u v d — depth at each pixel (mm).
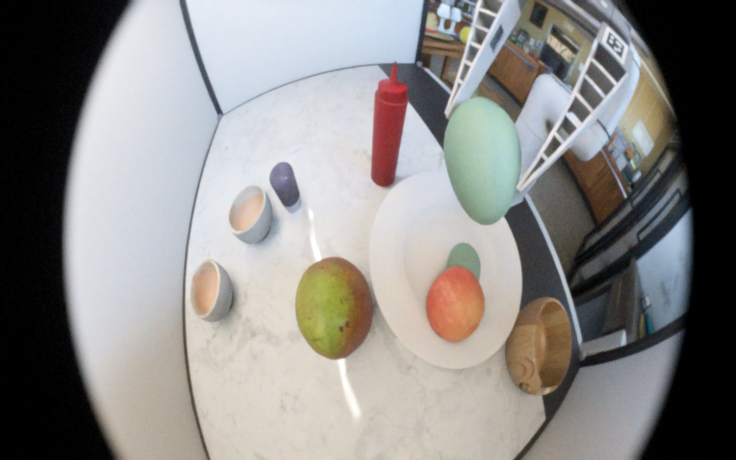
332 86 545
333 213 349
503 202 92
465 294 195
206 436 155
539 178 1633
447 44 1035
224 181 371
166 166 224
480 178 92
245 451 169
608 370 125
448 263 278
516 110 2305
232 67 397
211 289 250
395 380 250
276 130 444
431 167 412
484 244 325
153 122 151
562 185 1696
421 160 418
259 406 210
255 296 279
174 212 259
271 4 302
